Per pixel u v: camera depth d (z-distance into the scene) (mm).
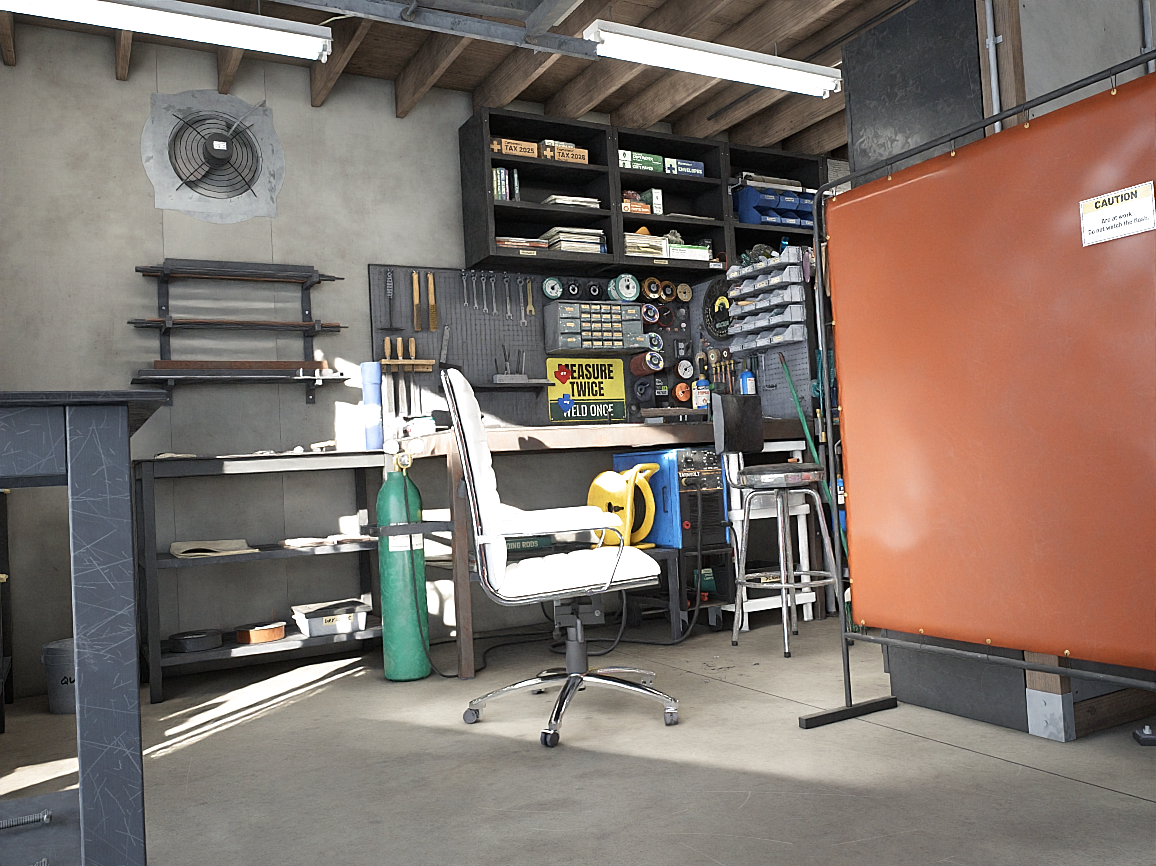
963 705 2676
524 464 4784
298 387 4264
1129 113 1992
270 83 4287
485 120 4431
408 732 2856
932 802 2046
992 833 1864
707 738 2616
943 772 2231
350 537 3925
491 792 2273
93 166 3916
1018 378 2242
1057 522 2168
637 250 4776
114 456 830
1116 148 2020
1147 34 2759
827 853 1815
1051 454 2177
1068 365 2134
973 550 2364
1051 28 2565
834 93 4781
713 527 4182
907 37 2776
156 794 2404
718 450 3918
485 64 4452
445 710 3100
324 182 4378
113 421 831
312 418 4286
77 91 3904
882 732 2578
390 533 3526
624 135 4900
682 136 4981
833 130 5357
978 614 2358
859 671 3316
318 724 3013
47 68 3856
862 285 2661
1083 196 2088
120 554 828
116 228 3943
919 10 2734
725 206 5091
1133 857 1721
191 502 4018
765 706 2919
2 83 3776
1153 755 2266
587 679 2920
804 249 4495
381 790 2335
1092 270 2076
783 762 2372
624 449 4994
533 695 3238
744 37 4129
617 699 3114
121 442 833
